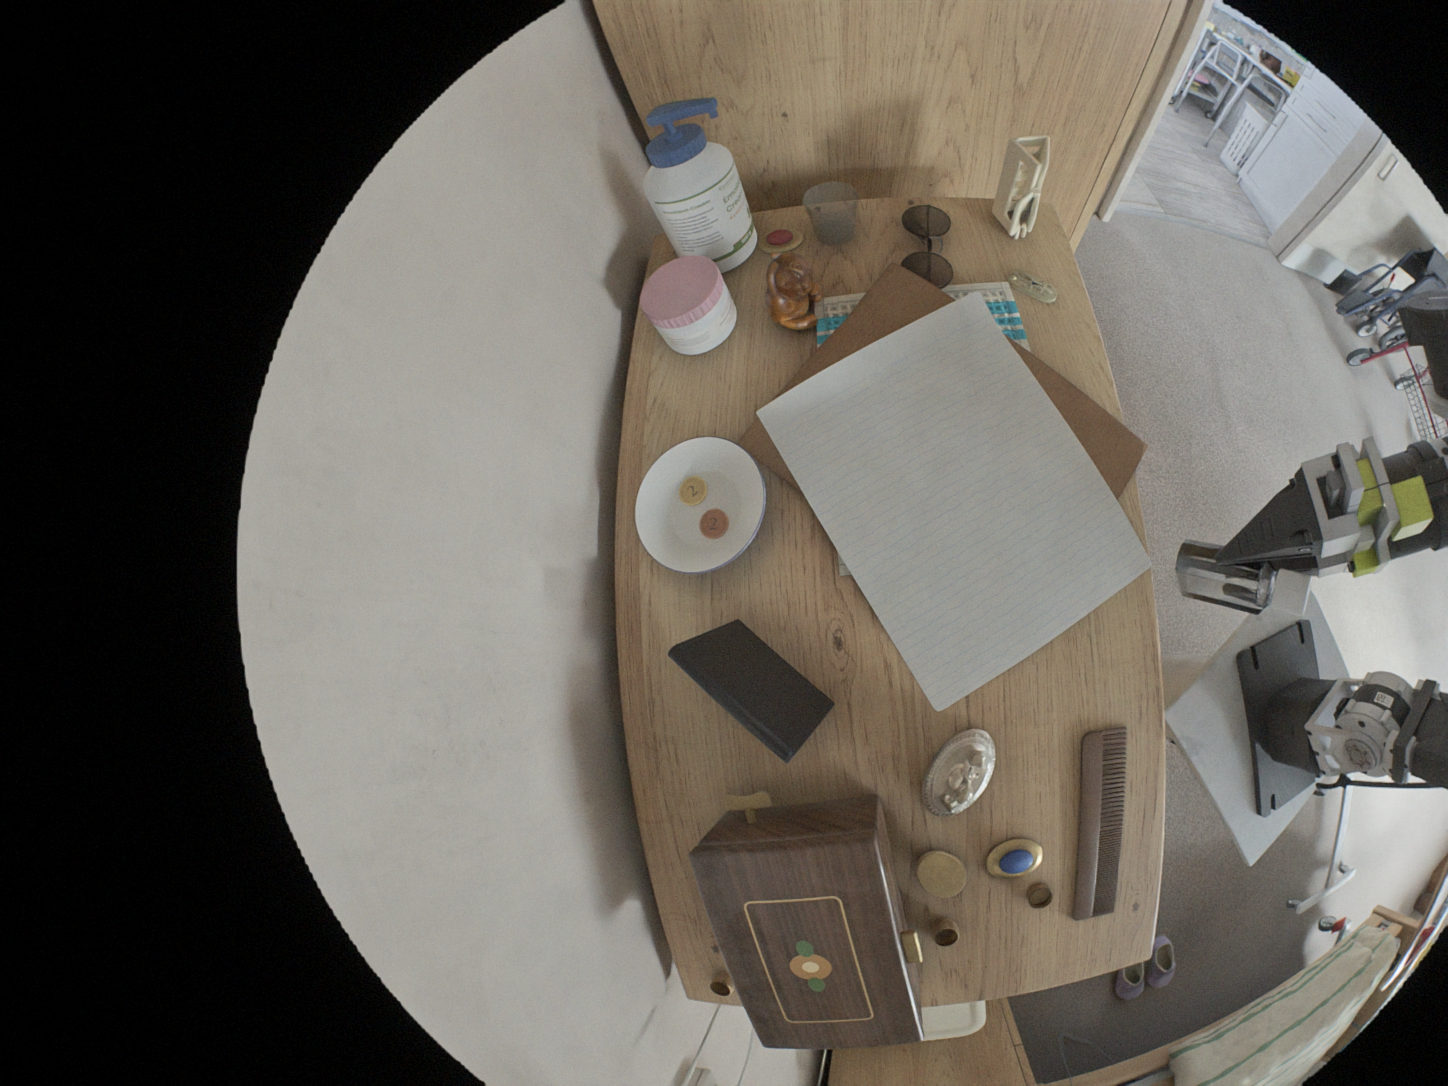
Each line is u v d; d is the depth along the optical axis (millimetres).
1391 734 223
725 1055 337
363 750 106
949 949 309
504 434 235
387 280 105
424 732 152
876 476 349
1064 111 341
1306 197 1046
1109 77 277
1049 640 339
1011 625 339
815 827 275
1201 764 403
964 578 341
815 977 233
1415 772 192
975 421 354
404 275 117
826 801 323
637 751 327
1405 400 1355
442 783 155
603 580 359
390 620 141
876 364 358
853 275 382
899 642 340
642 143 347
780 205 483
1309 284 1410
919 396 357
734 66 264
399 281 115
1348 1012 381
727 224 327
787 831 272
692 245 333
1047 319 378
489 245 182
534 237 227
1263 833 391
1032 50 259
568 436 311
